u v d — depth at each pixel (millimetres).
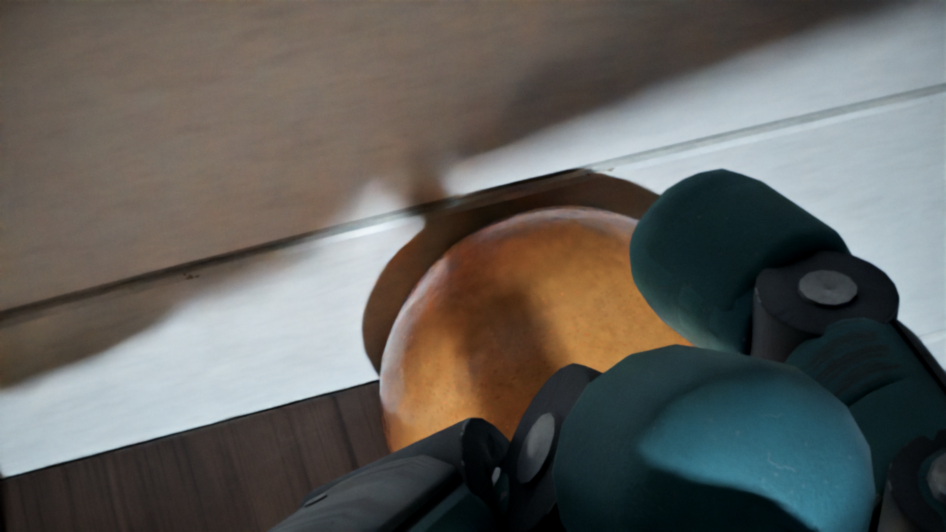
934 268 580
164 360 489
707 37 444
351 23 400
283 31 396
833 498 125
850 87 480
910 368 180
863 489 127
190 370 497
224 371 503
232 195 439
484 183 467
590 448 134
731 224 199
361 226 469
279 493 509
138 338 477
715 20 439
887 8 455
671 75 452
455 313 431
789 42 455
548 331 419
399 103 429
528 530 145
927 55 478
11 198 413
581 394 141
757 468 123
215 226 447
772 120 482
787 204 202
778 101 476
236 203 442
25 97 387
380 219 471
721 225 199
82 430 505
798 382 127
